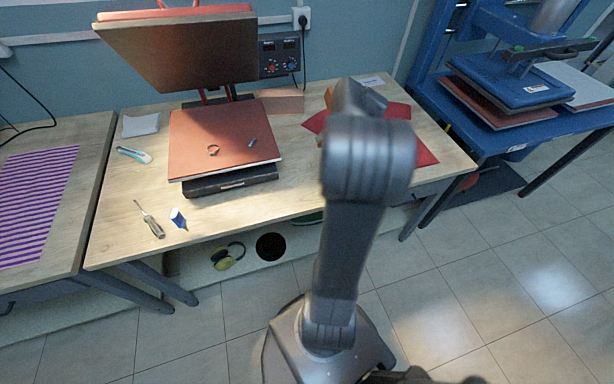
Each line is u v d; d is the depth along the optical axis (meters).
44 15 0.860
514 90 1.047
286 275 1.508
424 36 1.286
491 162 1.965
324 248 0.350
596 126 1.256
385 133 0.241
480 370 1.250
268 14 1.067
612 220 1.832
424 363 1.260
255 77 0.956
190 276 1.311
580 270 1.588
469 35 1.269
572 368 1.268
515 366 1.265
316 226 1.519
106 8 0.895
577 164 2.182
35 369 1.195
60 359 1.221
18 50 0.909
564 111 1.317
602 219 1.834
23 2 0.821
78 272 0.776
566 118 1.279
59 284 0.780
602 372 1.261
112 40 0.590
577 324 1.394
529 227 1.772
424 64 1.343
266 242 1.442
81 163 0.958
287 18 1.088
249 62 0.835
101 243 0.763
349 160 0.243
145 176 0.930
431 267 1.568
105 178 0.918
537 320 1.400
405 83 1.610
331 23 1.177
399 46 1.384
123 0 0.892
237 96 1.139
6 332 1.132
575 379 1.240
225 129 0.927
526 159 2.200
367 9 1.178
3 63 0.924
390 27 1.283
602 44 3.186
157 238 0.779
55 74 0.999
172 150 0.851
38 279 0.693
